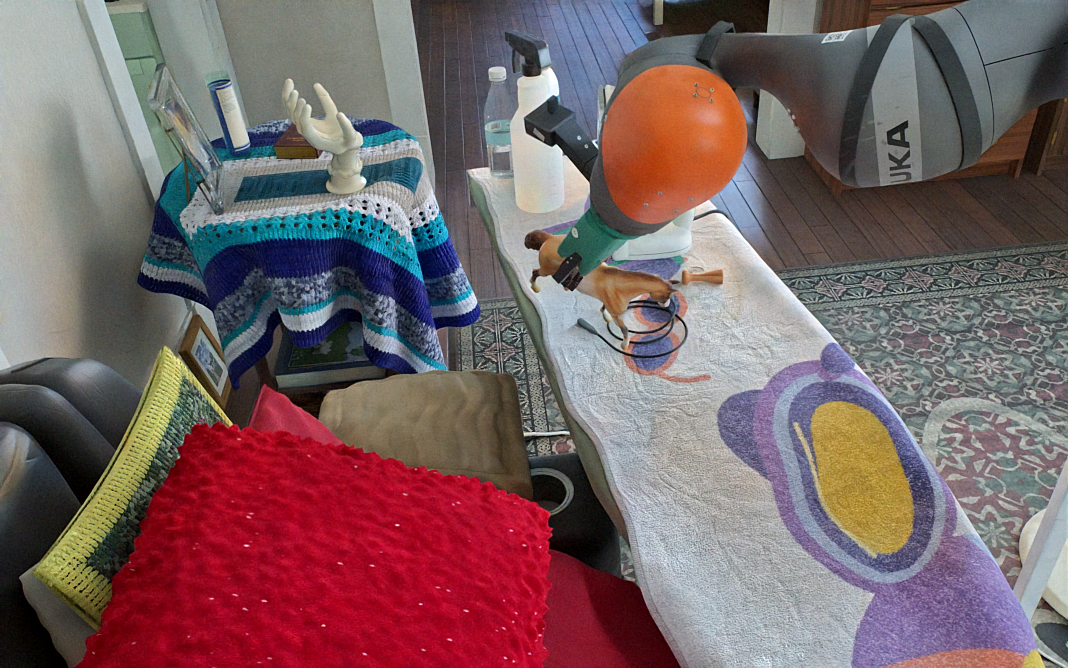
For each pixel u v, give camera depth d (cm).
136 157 230.2
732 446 105.6
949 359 253.7
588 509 134.5
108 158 215.9
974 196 330.3
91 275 200.5
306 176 208.2
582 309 130.8
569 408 112.9
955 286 282.9
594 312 130.0
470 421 132.6
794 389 113.2
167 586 71.9
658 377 116.9
